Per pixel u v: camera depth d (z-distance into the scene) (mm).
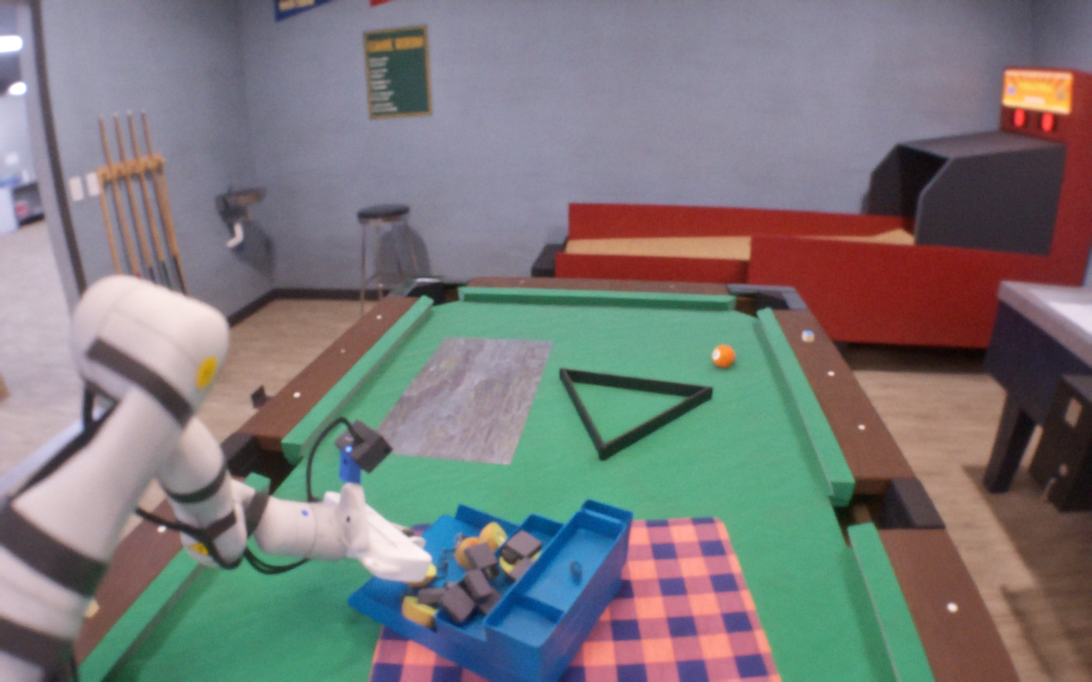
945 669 591
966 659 596
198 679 680
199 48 3364
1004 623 1433
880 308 2847
